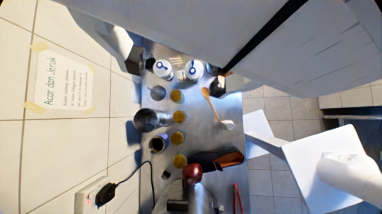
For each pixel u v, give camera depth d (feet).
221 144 1.807
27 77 0.732
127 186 1.643
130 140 1.736
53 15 0.875
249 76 0.202
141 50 0.254
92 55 1.182
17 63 0.689
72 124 0.978
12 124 0.664
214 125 1.843
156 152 1.600
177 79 1.982
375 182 1.065
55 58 0.876
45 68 0.817
